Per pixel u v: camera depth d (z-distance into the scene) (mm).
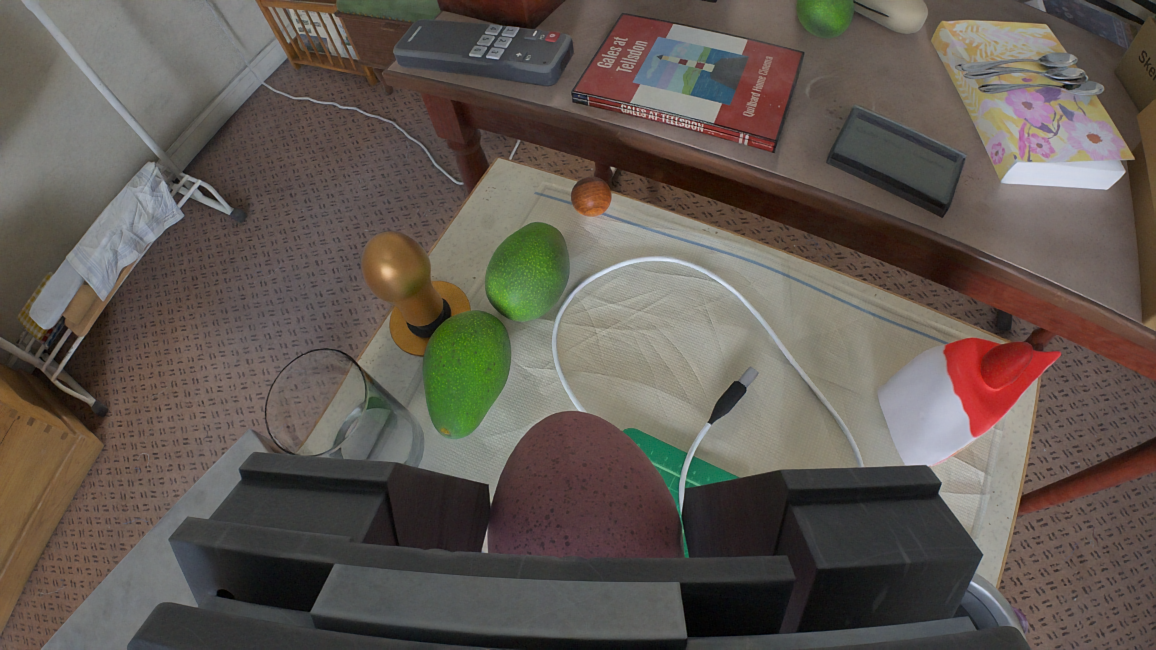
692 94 499
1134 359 422
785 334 402
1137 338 364
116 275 1261
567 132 601
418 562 66
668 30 544
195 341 1359
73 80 1240
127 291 1476
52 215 1334
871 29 536
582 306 434
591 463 162
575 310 433
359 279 1366
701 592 63
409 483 95
